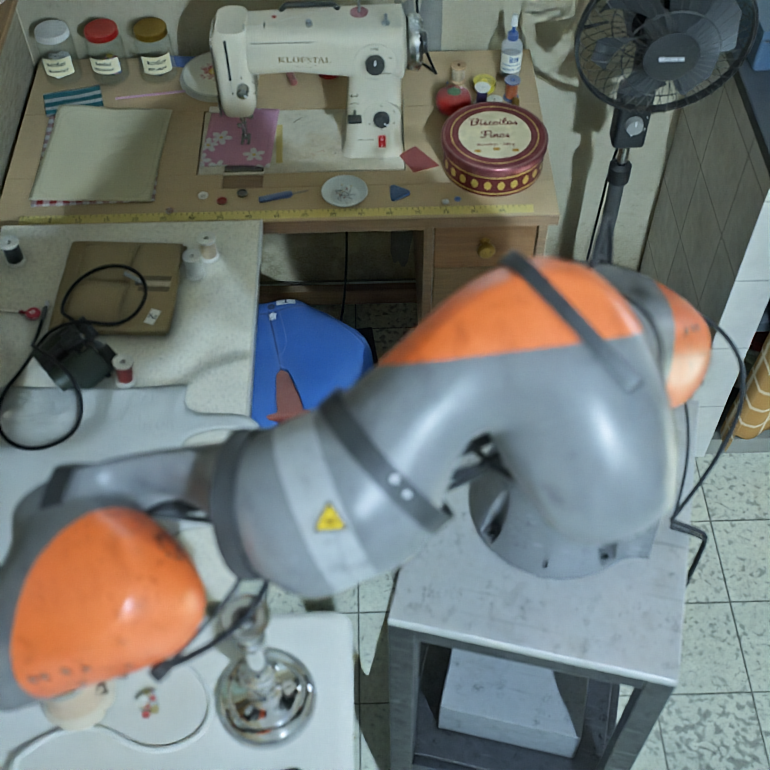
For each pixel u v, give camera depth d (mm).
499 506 1416
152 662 796
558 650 1357
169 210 1869
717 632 2199
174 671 1276
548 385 734
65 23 2040
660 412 754
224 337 1648
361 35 1779
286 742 1218
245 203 1889
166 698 1255
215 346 1637
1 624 778
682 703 2107
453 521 1473
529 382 738
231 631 864
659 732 2072
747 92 1884
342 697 1257
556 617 1384
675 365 1065
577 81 2245
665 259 2463
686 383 1106
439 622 1381
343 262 2660
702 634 2197
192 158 1963
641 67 1823
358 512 741
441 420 747
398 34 1779
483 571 1425
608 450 735
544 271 753
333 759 1211
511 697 1787
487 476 1429
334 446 751
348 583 778
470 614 1388
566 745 1782
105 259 1714
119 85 2098
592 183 2475
